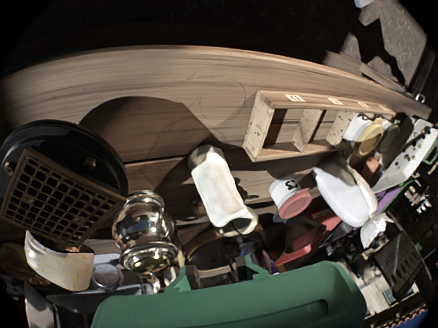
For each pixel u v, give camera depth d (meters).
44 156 0.124
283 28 1.004
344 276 0.128
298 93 0.271
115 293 0.545
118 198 0.179
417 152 0.709
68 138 0.144
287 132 0.314
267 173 0.385
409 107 0.426
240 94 0.248
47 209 0.155
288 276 0.149
